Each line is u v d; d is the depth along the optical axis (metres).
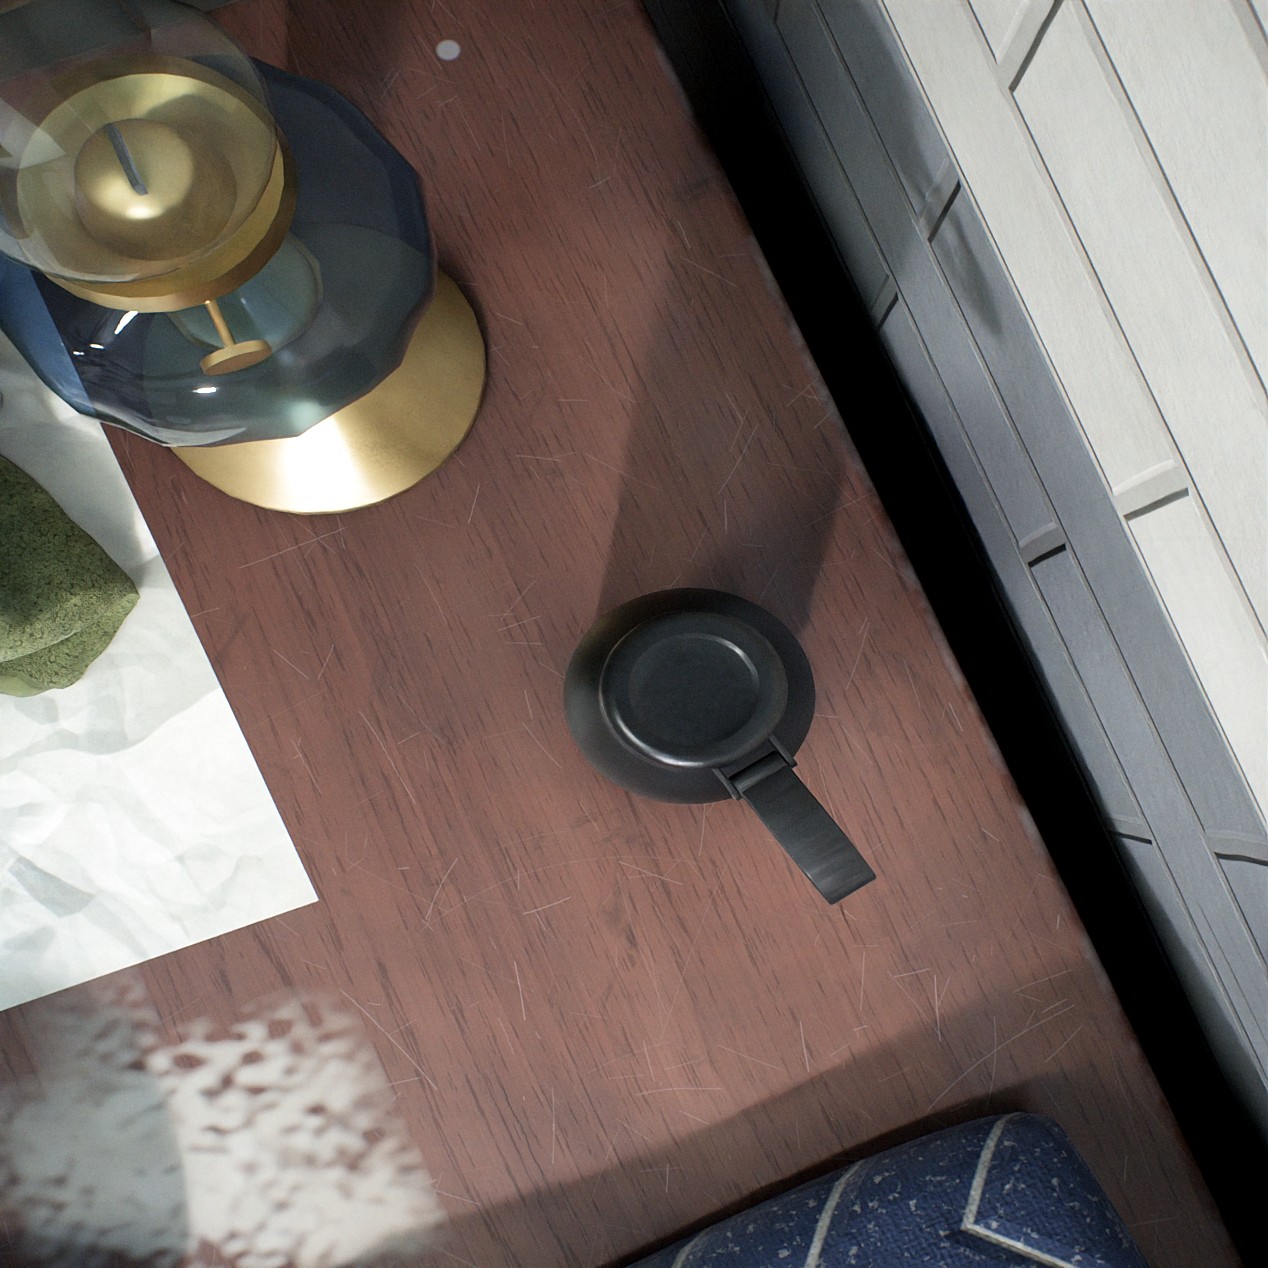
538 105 0.876
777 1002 0.857
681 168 0.874
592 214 0.873
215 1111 0.855
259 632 0.865
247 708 0.863
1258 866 0.690
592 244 0.873
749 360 0.870
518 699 0.863
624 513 0.867
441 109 0.876
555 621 0.865
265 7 0.878
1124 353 0.584
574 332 0.871
